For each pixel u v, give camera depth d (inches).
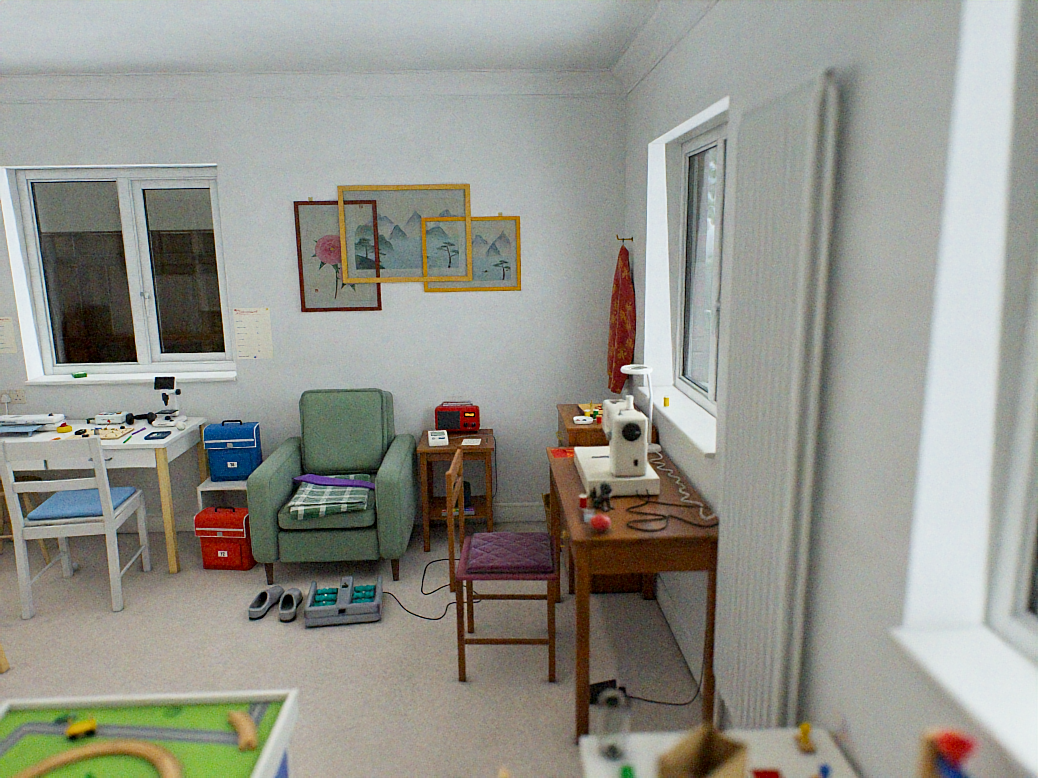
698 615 112.04
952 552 54.45
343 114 158.14
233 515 151.23
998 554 54.18
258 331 166.66
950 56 48.58
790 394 66.67
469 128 159.60
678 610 124.22
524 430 173.49
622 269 155.46
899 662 56.42
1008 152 48.82
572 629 127.87
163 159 158.69
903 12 53.87
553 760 95.72
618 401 115.61
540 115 159.58
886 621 58.16
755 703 78.54
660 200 140.97
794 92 66.11
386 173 160.86
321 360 168.53
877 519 59.17
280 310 165.95
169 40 127.60
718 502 100.80
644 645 122.45
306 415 159.26
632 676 113.82
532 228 164.29
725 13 93.22
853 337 62.38
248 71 151.27
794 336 65.54
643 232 145.04
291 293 165.29
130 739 73.82
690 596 116.38
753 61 83.96
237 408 170.07
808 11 69.53
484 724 103.10
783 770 62.51
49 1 106.46
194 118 157.26
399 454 152.41
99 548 165.79
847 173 62.76
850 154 62.17
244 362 168.01
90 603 140.18
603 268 166.60
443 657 119.91
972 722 45.78
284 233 162.64
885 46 56.39
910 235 53.64
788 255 67.36
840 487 65.34
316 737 100.97
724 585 87.60
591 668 116.13
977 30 47.23
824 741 66.01
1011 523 52.74
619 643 123.18
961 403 52.18
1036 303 49.85
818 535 69.99
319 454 159.13
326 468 159.60
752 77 84.39
